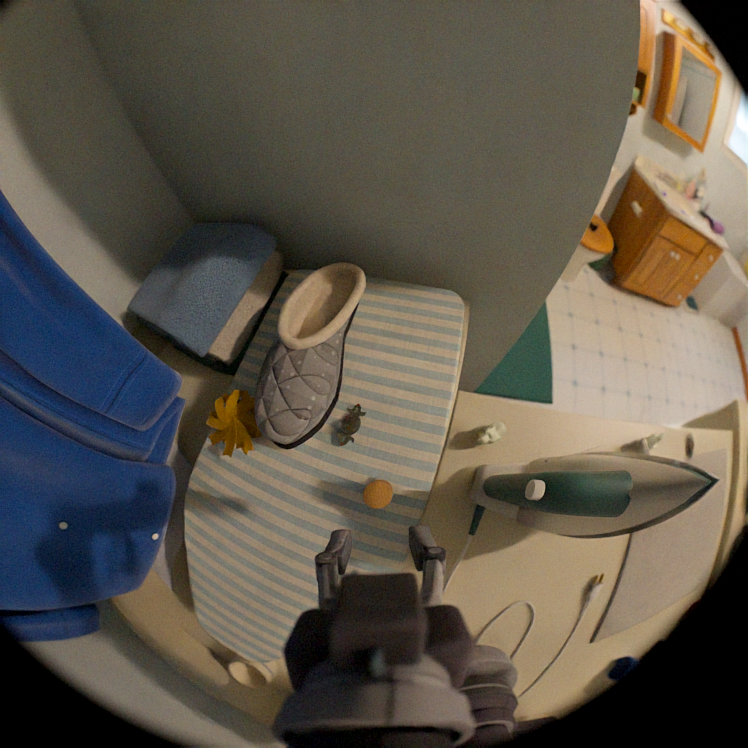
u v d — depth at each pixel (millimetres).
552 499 113
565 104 131
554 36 82
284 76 218
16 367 85
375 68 187
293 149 310
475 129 205
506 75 142
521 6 73
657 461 81
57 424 123
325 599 62
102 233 345
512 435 296
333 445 280
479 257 349
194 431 394
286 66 206
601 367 996
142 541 169
